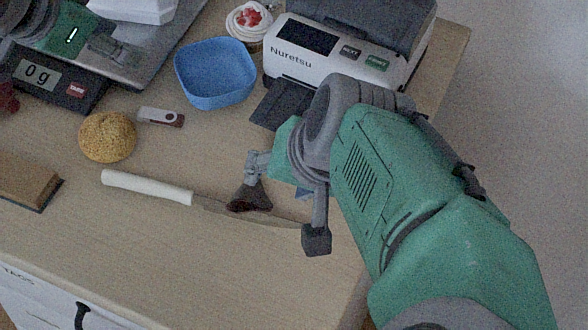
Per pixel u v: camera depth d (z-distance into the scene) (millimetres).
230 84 1061
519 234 1484
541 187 1354
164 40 1056
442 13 1154
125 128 980
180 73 1053
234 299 886
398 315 357
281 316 876
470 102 1270
